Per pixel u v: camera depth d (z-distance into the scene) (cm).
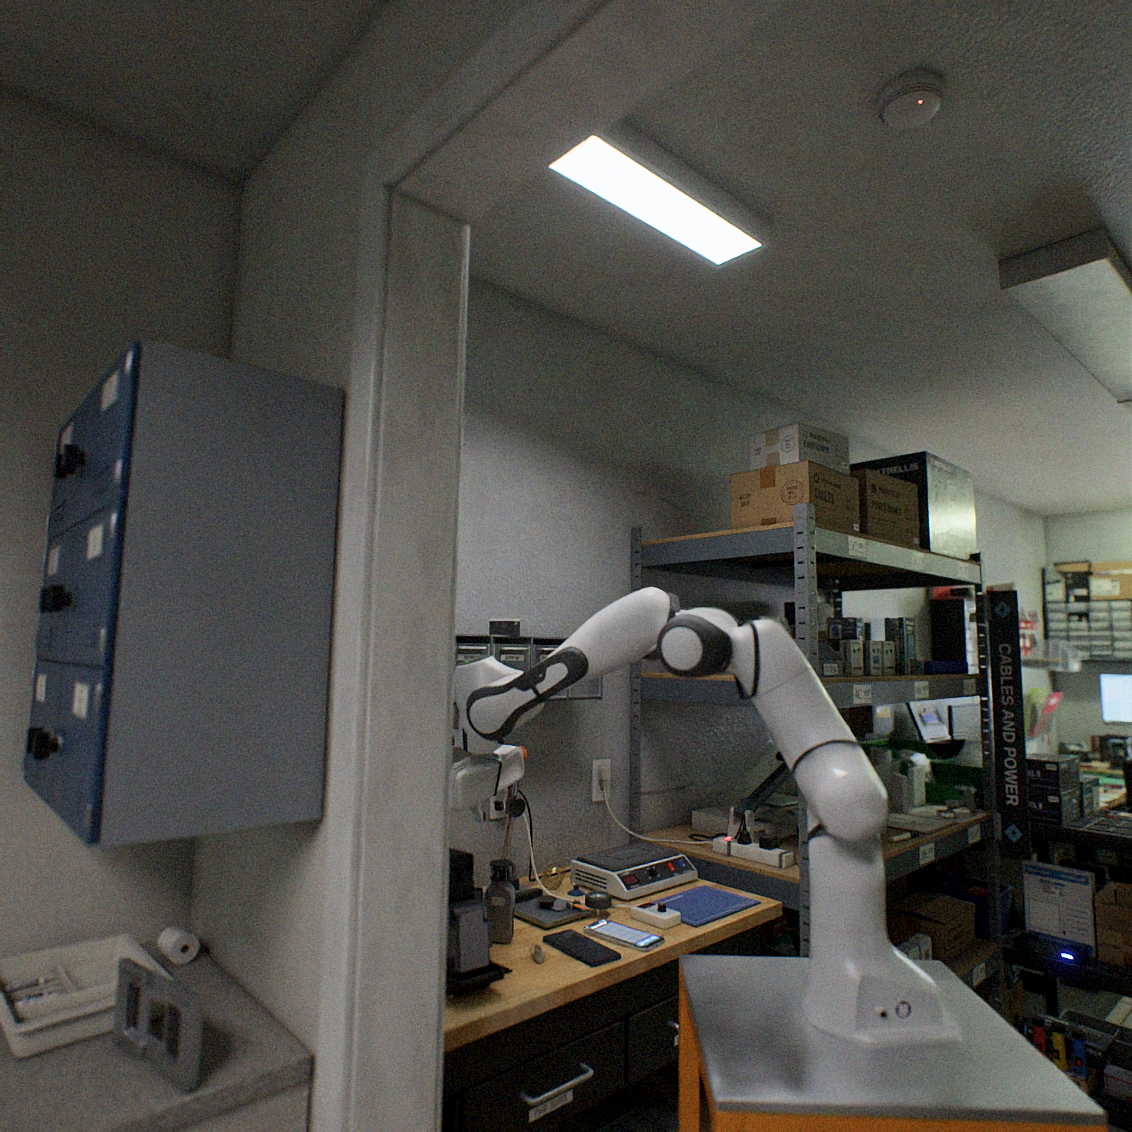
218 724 96.5
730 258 178.8
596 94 87.8
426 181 105.0
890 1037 105.3
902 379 269.9
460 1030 117.0
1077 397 284.2
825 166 152.2
